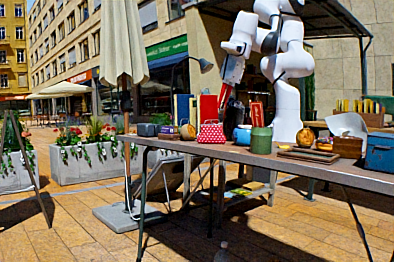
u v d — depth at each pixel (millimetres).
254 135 751
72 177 3375
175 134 1175
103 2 1876
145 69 1919
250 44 826
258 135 738
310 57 830
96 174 3484
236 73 883
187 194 2182
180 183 2704
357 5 4231
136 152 3643
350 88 5062
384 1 3499
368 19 4074
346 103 1711
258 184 2164
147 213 2144
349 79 5036
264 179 2798
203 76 4450
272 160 664
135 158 3653
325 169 513
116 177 3605
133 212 2191
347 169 489
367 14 4055
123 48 1837
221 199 1822
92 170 3455
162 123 3832
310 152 670
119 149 3543
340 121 743
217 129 987
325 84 5762
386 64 3949
